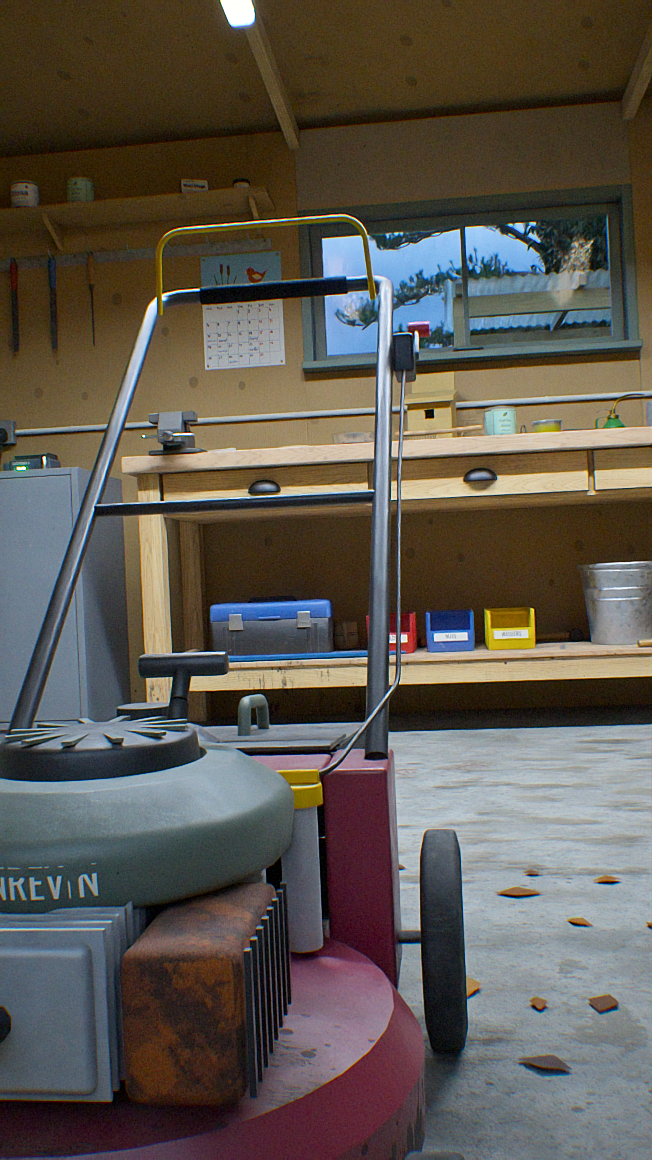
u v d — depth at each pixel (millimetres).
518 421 3809
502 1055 1069
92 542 3613
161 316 3957
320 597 3891
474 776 2556
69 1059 630
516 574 3811
